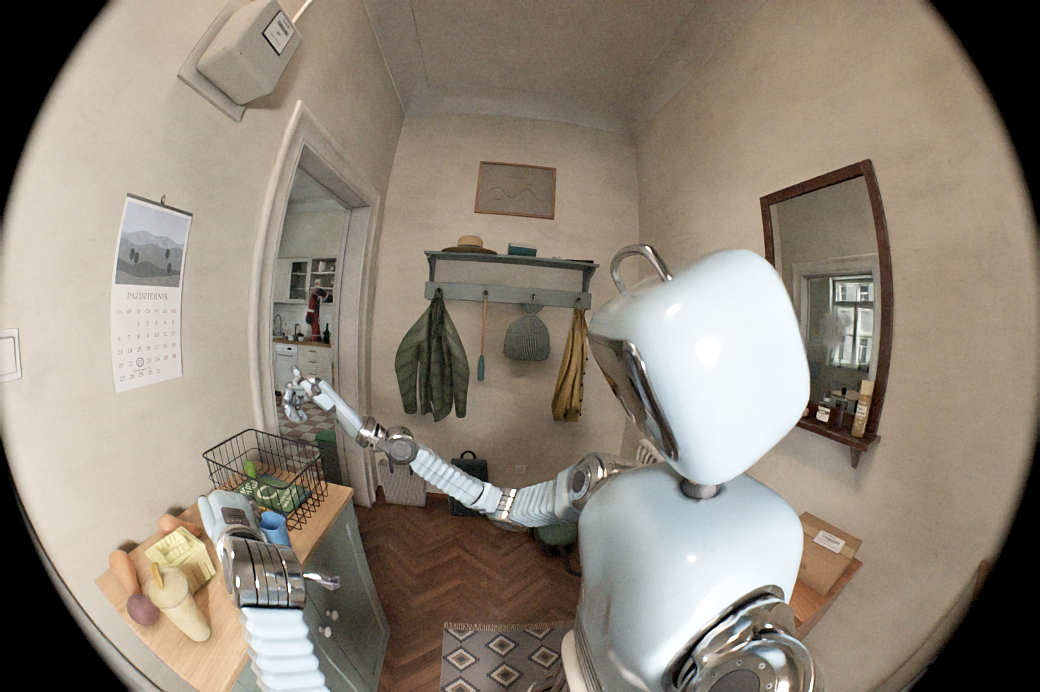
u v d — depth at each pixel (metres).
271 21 0.268
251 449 0.734
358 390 1.818
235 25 0.197
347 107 1.105
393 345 2.110
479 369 2.043
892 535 0.213
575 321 2.051
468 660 0.748
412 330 1.897
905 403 0.314
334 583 0.200
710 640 0.098
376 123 1.516
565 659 0.274
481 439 2.211
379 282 2.073
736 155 1.059
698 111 1.270
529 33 1.258
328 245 4.270
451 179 2.076
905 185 0.256
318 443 1.971
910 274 0.307
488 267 2.145
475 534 1.779
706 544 0.155
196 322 0.504
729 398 0.129
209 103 0.323
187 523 0.286
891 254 0.371
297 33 0.385
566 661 0.270
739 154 1.036
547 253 2.178
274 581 0.123
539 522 0.531
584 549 0.287
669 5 0.800
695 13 0.784
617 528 0.238
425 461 0.566
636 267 2.250
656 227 1.960
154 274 0.323
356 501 1.846
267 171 0.707
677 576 0.147
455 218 2.100
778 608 0.091
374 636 0.643
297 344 3.808
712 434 0.133
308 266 3.955
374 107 1.408
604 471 0.386
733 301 0.130
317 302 3.835
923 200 0.205
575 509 0.406
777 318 0.125
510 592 1.251
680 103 1.428
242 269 0.699
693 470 0.148
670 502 0.216
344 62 0.889
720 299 0.132
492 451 2.225
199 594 0.168
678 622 0.119
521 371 2.210
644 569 0.175
